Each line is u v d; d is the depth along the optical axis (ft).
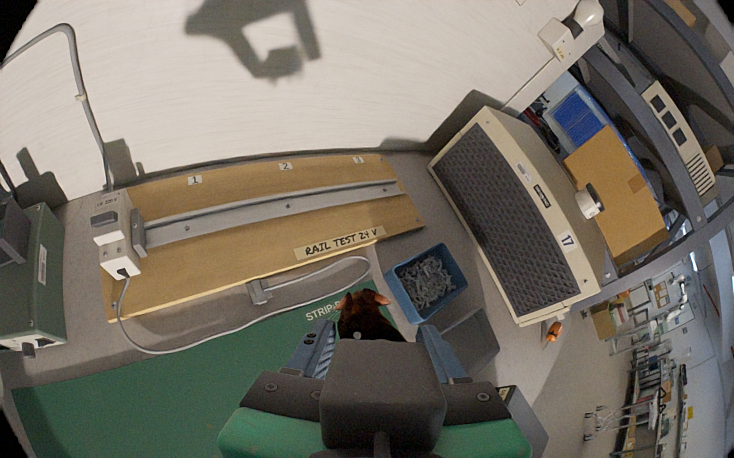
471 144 1.499
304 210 1.117
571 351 6.870
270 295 0.916
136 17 0.284
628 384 9.754
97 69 0.310
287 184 1.165
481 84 1.435
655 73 1.577
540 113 3.118
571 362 6.595
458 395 0.214
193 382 0.625
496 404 0.194
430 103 1.443
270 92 0.880
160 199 0.809
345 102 1.147
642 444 5.028
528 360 1.466
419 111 1.479
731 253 2.380
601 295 1.934
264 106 0.930
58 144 0.346
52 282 0.351
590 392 6.565
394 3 0.706
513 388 0.892
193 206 0.881
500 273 1.555
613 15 1.565
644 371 10.027
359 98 1.163
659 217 1.432
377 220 1.332
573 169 2.137
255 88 0.823
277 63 0.770
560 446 4.598
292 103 0.996
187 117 0.745
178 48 0.484
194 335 0.713
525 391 1.320
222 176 1.009
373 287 1.167
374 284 1.177
